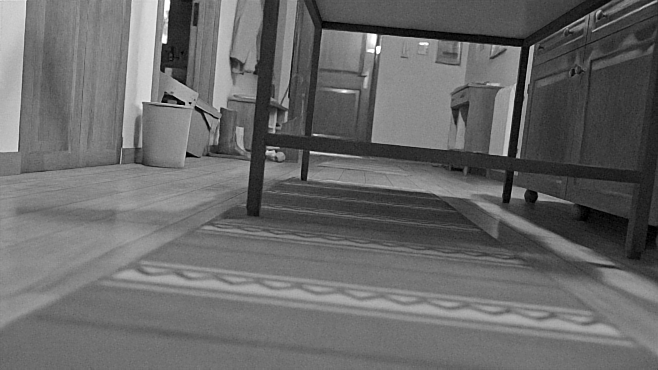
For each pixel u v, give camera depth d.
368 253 1.097
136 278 0.768
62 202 1.366
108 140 2.478
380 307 0.748
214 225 1.234
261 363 0.529
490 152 4.662
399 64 7.087
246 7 4.433
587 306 0.862
